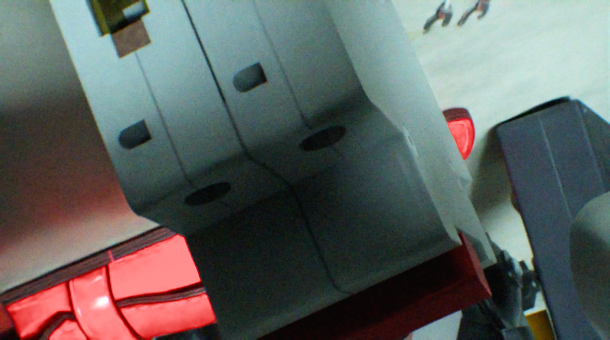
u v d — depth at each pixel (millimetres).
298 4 192
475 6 328
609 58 424
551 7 353
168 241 400
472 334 619
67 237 373
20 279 393
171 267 403
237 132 192
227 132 192
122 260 398
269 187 206
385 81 213
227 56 194
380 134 203
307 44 191
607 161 448
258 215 209
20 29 243
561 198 432
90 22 199
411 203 203
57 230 364
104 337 403
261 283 207
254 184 202
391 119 201
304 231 207
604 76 443
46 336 393
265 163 197
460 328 620
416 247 203
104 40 198
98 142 313
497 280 568
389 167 205
